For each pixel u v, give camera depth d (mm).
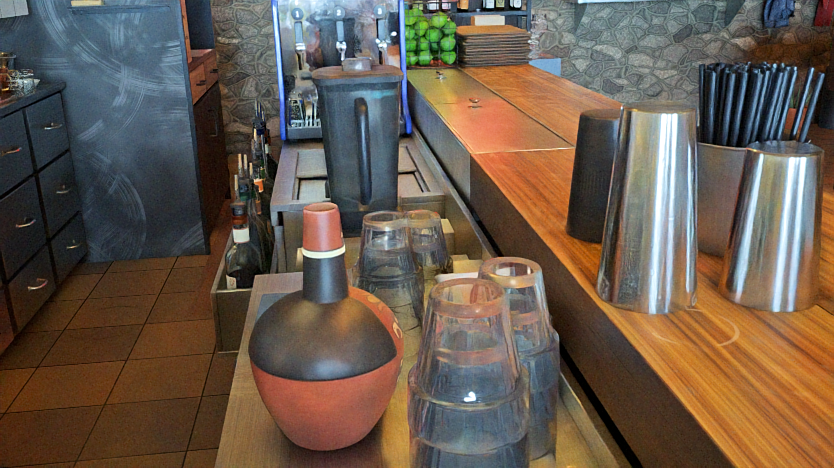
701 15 6041
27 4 3359
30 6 3363
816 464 470
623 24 5989
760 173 660
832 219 912
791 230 657
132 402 2496
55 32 3408
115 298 3314
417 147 1904
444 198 1500
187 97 3557
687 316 672
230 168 5502
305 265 672
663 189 652
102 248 3733
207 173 3906
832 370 577
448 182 1478
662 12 5997
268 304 962
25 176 2987
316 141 2005
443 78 2193
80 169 3605
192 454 2214
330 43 2009
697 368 586
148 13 3430
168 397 2519
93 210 3671
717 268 776
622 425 657
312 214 654
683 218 662
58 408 2473
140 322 3076
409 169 1719
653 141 645
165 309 3190
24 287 2909
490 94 1897
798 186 648
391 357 673
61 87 3399
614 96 6159
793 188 649
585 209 856
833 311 674
